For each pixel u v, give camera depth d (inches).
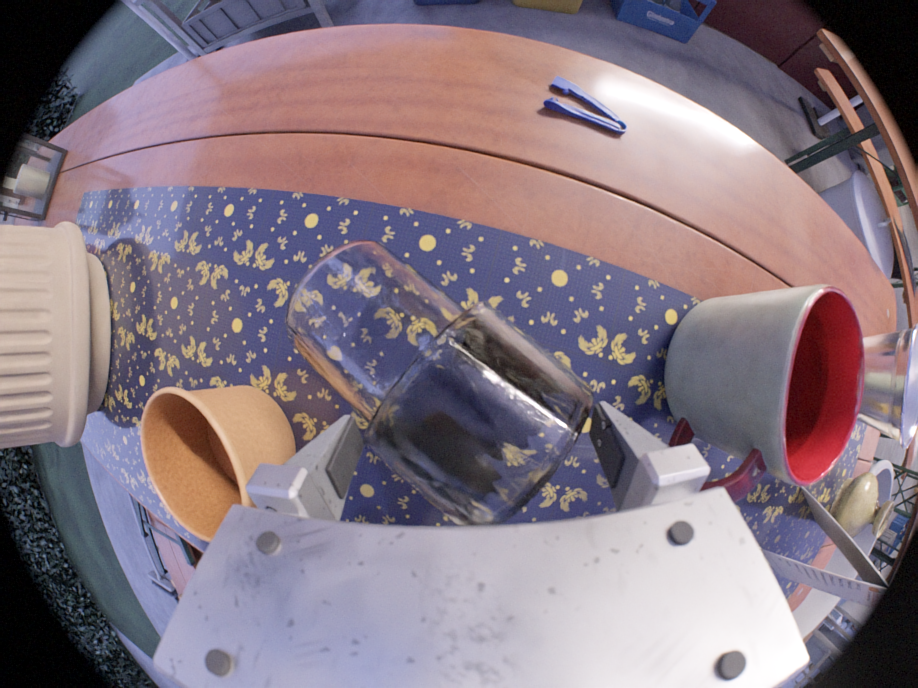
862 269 6.19
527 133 6.73
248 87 6.91
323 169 6.96
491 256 6.79
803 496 6.66
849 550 3.59
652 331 6.72
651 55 33.89
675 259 6.72
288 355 7.07
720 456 6.76
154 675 52.96
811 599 12.77
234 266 7.04
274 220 6.94
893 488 33.36
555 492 6.97
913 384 2.64
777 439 3.08
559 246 6.72
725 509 2.01
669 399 6.31
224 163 7.05
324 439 3.94
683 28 29.32
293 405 7.12
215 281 7.08
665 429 6.80
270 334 7.07
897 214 14.83
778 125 32.90
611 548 2.03
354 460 4.37
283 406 7.14
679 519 2.09
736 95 33.25
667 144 6.56
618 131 6.46
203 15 20.83
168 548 31.29
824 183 32.76
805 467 3.39
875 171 14.96
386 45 6.71
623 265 6.79
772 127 33.09
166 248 7.12
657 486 2.55
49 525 45.15
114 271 7.29
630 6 29.15
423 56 6.70
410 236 6.84
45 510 45.11
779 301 3.58
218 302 7.10
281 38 6.78
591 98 6.43
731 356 4.27
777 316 3.43
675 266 6.73
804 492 6.46
